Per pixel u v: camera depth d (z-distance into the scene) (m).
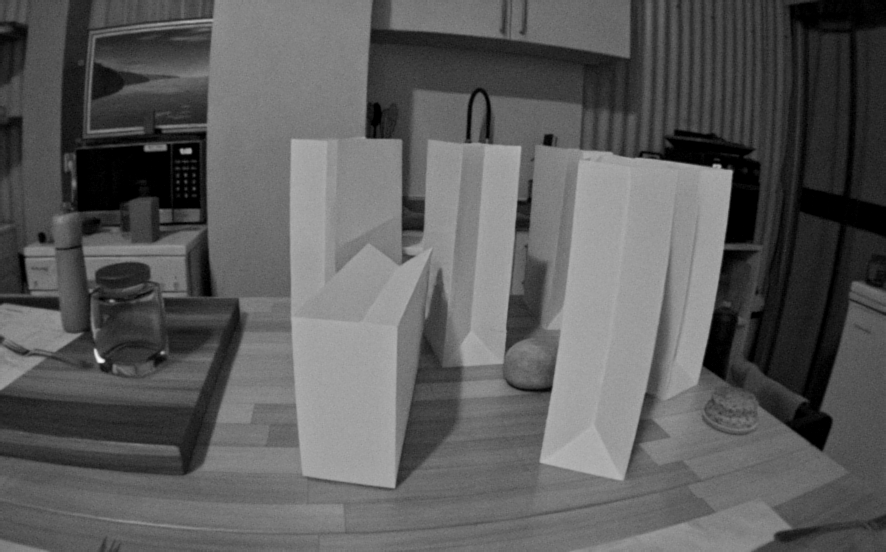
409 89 2.082
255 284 1.673
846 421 1.409
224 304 0.701
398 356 0.378
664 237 0.363
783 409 0.594
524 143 2.228
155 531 0.308
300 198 0.623
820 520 0.318
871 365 1.324
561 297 0.763
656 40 2.247
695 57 2.304
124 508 0.323
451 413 0.520
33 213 1.704
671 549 0.318
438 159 0.645
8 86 1.715
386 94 2.070
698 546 0.317
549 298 0.747
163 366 0.500
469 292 0.627
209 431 0.448
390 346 0.365
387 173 0.667
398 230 0.706
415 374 0.563
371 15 1.549
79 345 0.519
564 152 0.708
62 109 1.649
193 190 1.680
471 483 0.408
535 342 0.576
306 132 1.588
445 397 0.552
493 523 0.360
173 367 0.501
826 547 0.286
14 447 0.337
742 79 2.369
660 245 0.366
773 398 0.617
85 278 0.556
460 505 0.380
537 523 0.359
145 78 1.696
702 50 2.290
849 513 0.317
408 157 2.152
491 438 0.477
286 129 1.573
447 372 0.612
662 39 2.242
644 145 2.358
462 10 1.747
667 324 0.539
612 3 1.834
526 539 0.342
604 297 0.406
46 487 0.318
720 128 2.410
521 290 1.856
